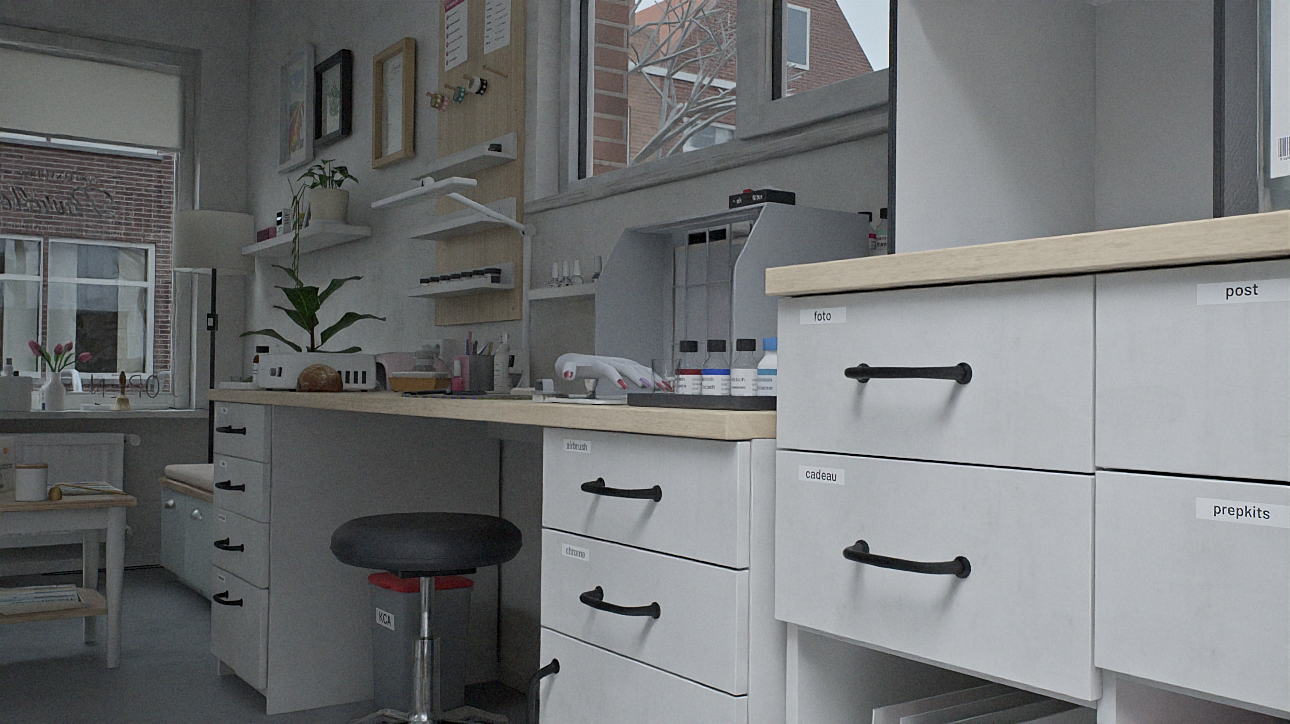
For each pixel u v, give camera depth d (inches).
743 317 66.19
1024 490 40.13
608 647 58.96
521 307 118.61
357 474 112.25
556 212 113.47
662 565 55.25
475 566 82.64
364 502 112.63
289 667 108.34
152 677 120.14
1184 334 35.46
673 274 80.44
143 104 194.83
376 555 80.97
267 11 193.22
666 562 54.99
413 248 141.76
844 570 47.21
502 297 121.38
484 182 125.33
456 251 130.71
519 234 118.60
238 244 184.30
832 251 70.21
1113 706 38.05
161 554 176.13
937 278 42.60
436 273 134.99
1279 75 33.42
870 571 46.02
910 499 44.38
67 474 181.43
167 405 191.53
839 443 47.59
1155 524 36.12
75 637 138.01
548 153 117.84
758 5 91.58
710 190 93.35
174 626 144.73
